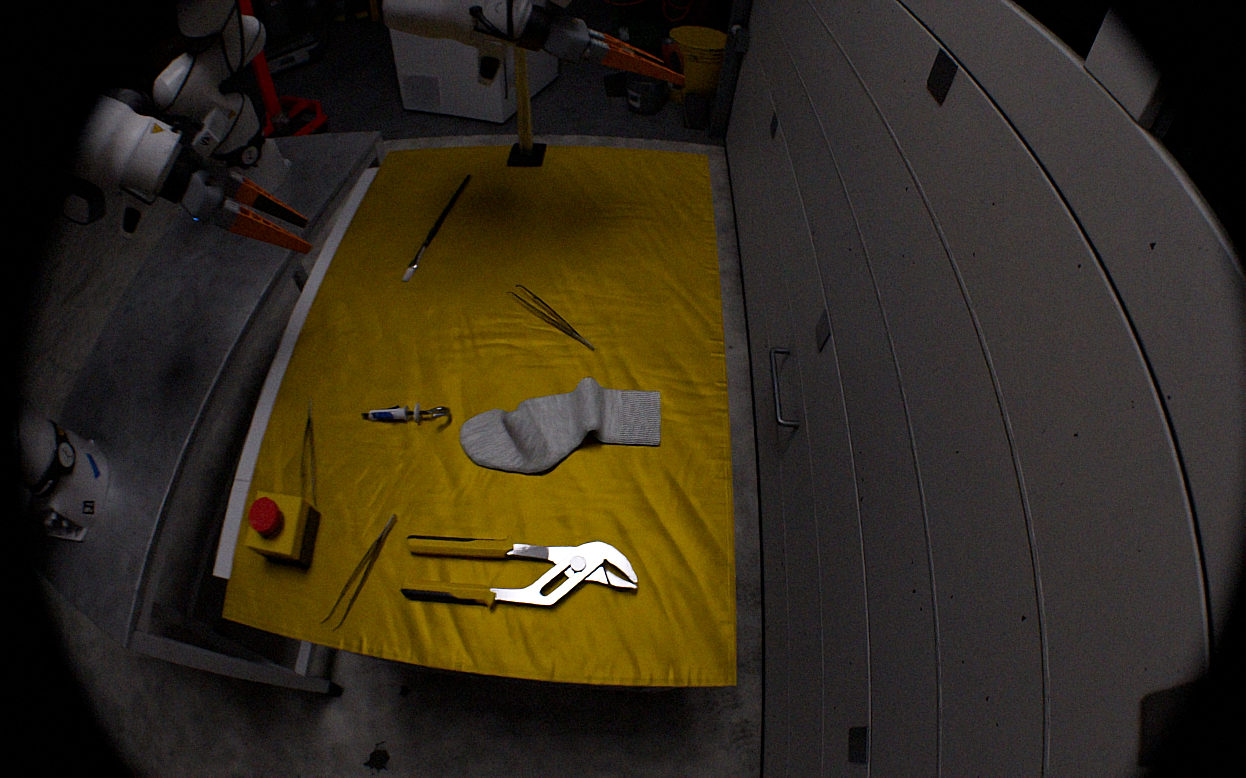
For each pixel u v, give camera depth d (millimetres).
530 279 772
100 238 1986
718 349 735
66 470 483
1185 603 231
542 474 635
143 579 536
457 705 1222
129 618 495
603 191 875
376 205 841
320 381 672
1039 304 453
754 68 1741
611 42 605
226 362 713
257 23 639
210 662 687
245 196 518
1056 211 409
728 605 577
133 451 616
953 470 614
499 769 1151
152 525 568
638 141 2322
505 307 746
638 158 928
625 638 553
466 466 632
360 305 736
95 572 512
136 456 613
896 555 740
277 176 901
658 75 622
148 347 710
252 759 1043
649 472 645
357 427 645
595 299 761
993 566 506
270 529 497
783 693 1139
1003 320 519
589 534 605
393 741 1151
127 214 375
